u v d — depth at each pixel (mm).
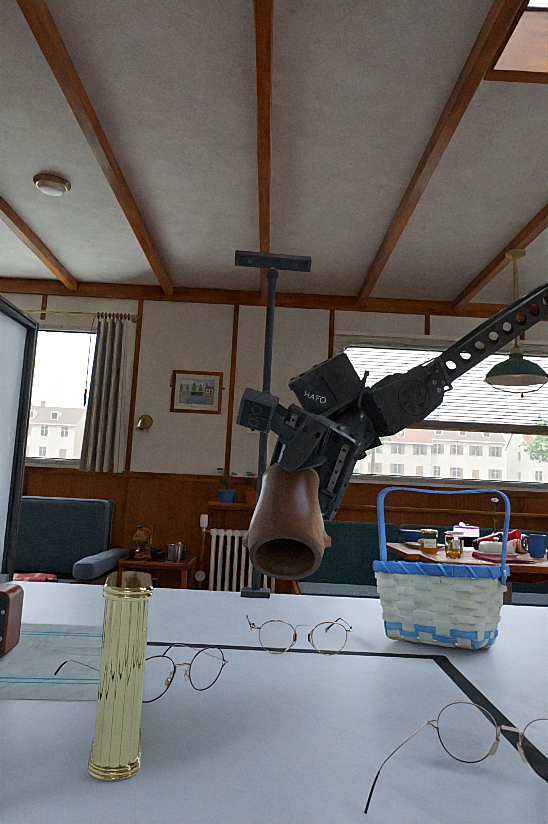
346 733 582
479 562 2513
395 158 2459
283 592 3924
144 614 491
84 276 4039
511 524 3971
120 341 4067
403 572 937
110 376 4041
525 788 487
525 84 1990
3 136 2442
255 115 2225
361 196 2783
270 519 591
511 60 1916
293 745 548
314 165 2541
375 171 2564
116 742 469
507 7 1608
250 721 600
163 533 3959
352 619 1128
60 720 579
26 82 2104
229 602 1239
